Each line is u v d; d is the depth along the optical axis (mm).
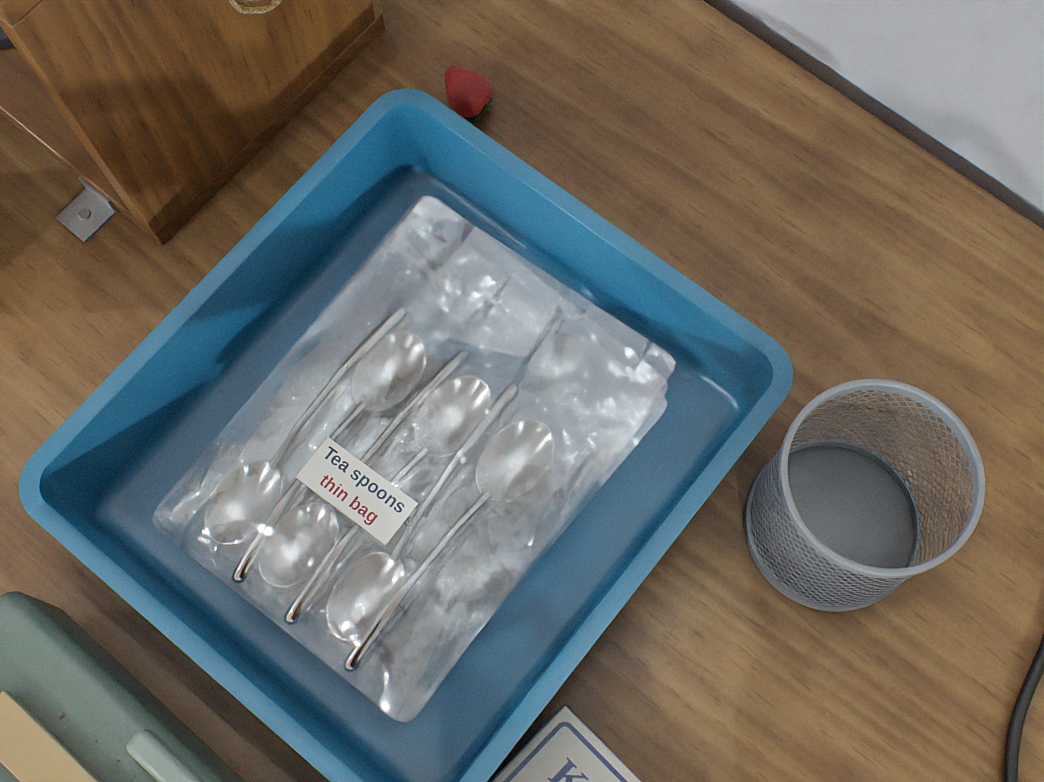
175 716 544
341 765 496
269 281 598
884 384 506
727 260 632
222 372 610
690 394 606
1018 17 556
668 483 591
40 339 622
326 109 663
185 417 603
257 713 503
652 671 566
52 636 511
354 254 632
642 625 572
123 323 624
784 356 551
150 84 544
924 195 643
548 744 538
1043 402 606
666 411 603
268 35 593
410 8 684
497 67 671
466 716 557
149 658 570
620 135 656
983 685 562
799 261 631
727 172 648
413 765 550
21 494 534
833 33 653
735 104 662
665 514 581
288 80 633
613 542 582
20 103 650
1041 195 640
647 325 610
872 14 621
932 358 614
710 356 589
